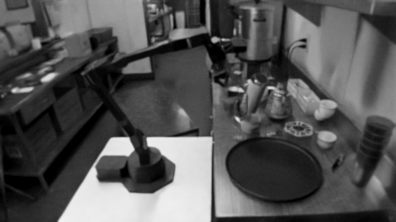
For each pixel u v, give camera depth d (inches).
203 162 37.00
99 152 99.75
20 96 70.70
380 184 30.52
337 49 44.43
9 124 69.51
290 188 31.28
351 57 39.55
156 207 29.68
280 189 31.26
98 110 135.24
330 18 46.39
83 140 108.40
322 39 50.63
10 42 87.46
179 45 27.57
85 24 150.37
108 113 131.27
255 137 41.19
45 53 110.00
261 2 72.52
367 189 30.11
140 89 113.33
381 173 30.53
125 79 175.29
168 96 104.40
